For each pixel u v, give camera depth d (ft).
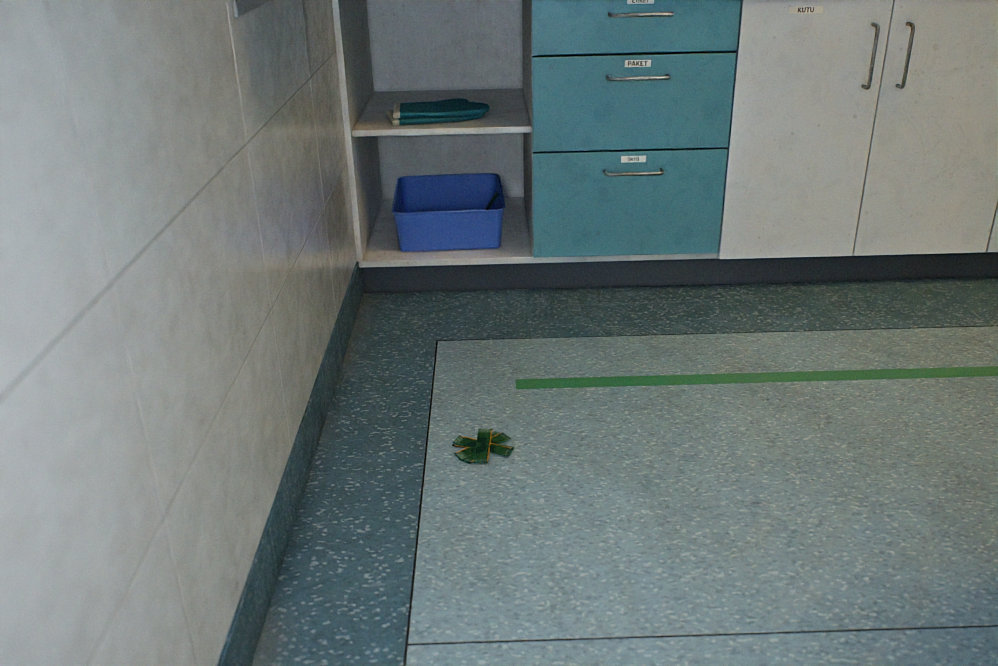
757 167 8.283
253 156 4.945
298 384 5.930
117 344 3.088
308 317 6.310
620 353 7.669
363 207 8.815
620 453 6.288
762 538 5.431
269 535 5.009
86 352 2.851
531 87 7.995
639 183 8.322
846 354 7.580
